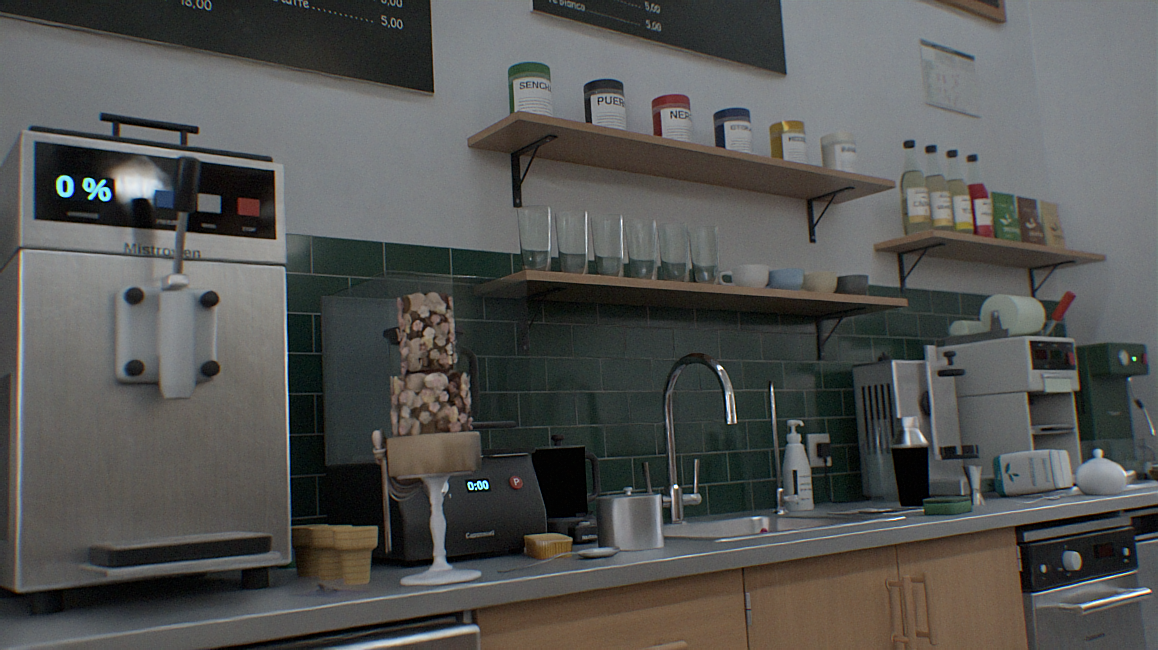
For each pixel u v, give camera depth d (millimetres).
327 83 2024
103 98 1769
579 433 2276
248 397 1425
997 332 2852
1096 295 3496
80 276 1317
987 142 3436
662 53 2585
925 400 2690
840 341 2849
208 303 1359
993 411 2814
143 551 1191
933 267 3158
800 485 2474
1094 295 3501
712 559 1581
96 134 1363
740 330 2620
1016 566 2141
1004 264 3362
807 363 2755
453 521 1644
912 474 2389
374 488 1678
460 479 1690
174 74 1847
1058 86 3624
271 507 1423
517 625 1412
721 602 1640
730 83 2721
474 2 2261
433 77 2155
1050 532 2216
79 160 1333
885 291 2999
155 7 1828
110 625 1135
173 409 1363
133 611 1249
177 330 1300
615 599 1517
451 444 1357
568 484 1888
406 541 1593
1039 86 3681
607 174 2424
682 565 1543
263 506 1417
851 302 2583
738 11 2756
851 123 3008
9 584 1265
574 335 2304
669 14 2598
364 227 2031
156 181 1388
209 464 1381
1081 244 3542
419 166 2124
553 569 1458
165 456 1349
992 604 2073
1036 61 3692
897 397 2645
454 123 2188
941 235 2853
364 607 1238
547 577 1398
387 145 2086
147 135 1805
